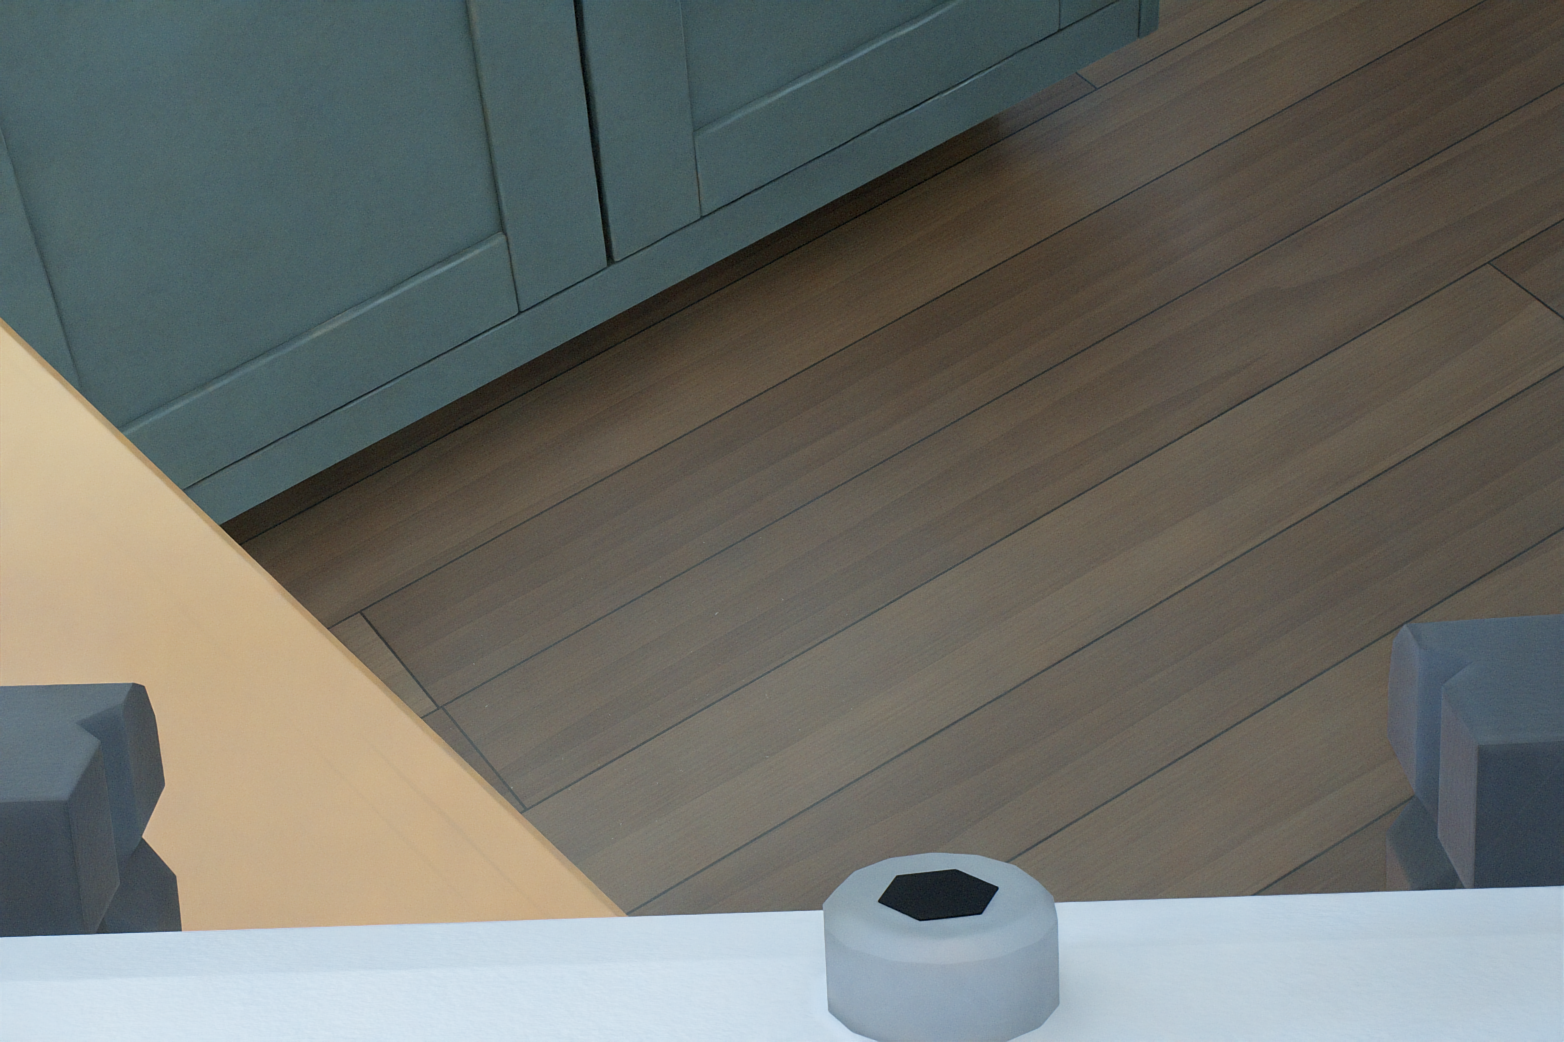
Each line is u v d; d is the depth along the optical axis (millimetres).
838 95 1640
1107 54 1736
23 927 127
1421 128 1787
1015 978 77
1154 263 1747
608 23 1521
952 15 1647
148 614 390
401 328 1578
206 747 374
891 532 1646
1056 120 1836
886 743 1555
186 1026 83
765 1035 79
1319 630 1562
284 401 1567
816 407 1713
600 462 1710
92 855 128
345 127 1482
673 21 1543
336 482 1729
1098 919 85
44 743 131
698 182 1628
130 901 139
